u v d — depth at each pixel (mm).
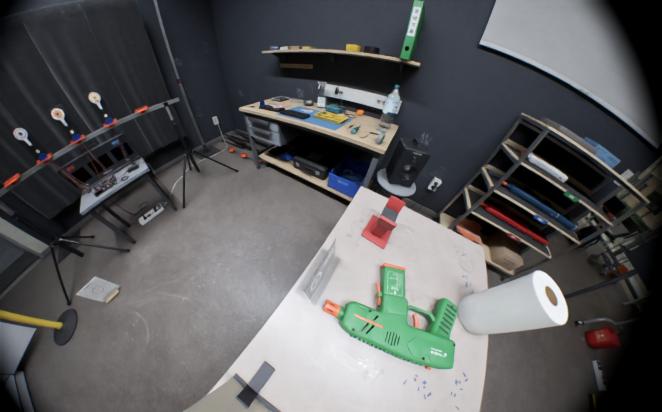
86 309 612
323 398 211
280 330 304
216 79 1849
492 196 968
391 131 1045
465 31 530
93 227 1098
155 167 1706
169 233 1187
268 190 1624
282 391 218
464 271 395
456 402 171
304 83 1389
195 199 1486
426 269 408
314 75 1282
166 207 1386
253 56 1458
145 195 1484
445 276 389
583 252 972
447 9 508
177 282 921
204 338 716
